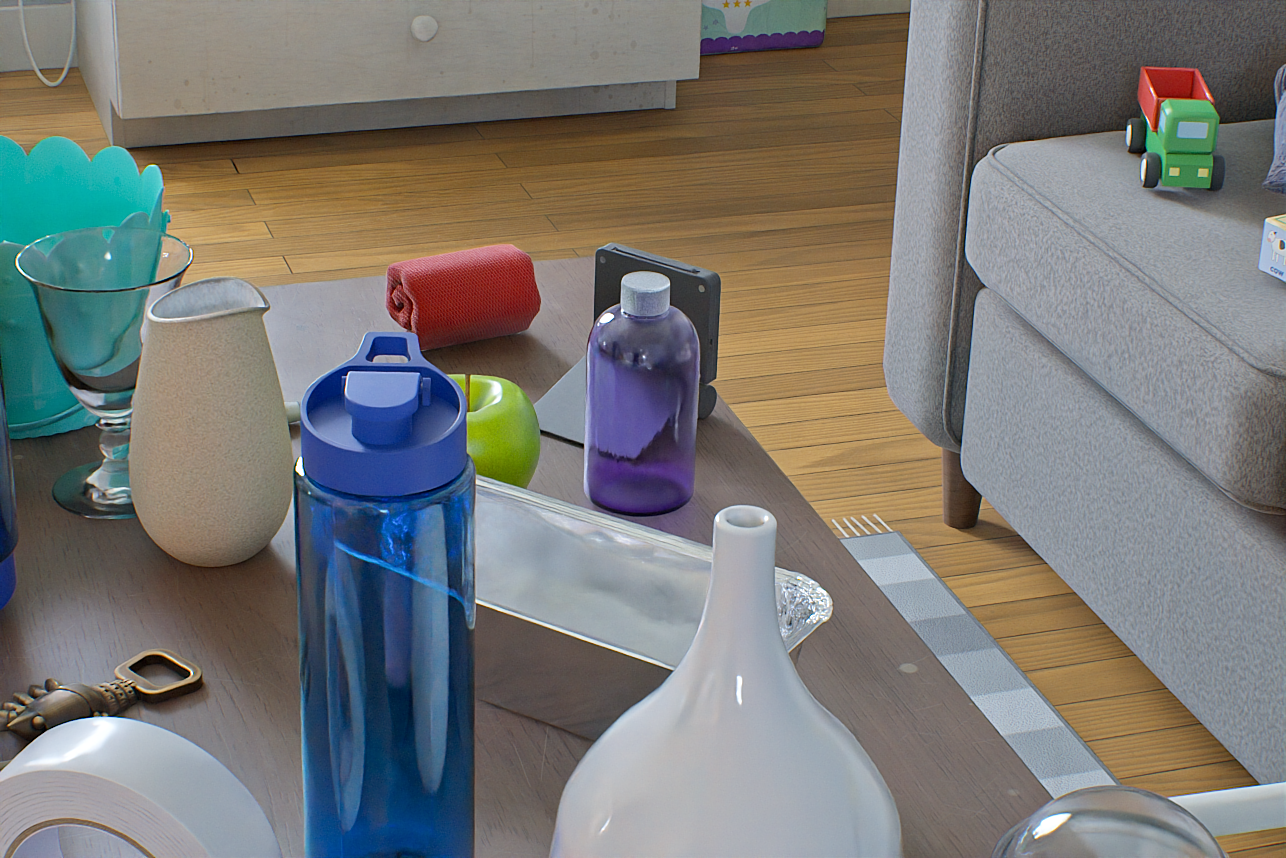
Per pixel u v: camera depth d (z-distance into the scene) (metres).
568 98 3.463
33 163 1.603
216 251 2.994
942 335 2.255
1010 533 2.418
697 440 1.527
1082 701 2.149
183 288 1.348
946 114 2.181
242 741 1.216
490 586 1.330
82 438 1.503
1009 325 2.155
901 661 1.302
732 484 1.476
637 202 3.185
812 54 3.763
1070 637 2.245
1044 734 2.089
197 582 1.353
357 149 3.328
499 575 1.326
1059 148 2.096
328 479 1.003
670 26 3.362
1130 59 2.168
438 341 1.623
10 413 1.489
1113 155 2.075
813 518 1.441
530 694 1.233
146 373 1.324
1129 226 1.945
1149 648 1.976
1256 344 1.769
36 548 1.381
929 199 2.228
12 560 1.305
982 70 2.146
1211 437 1.793
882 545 2.376
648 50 3.366
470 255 1.635
